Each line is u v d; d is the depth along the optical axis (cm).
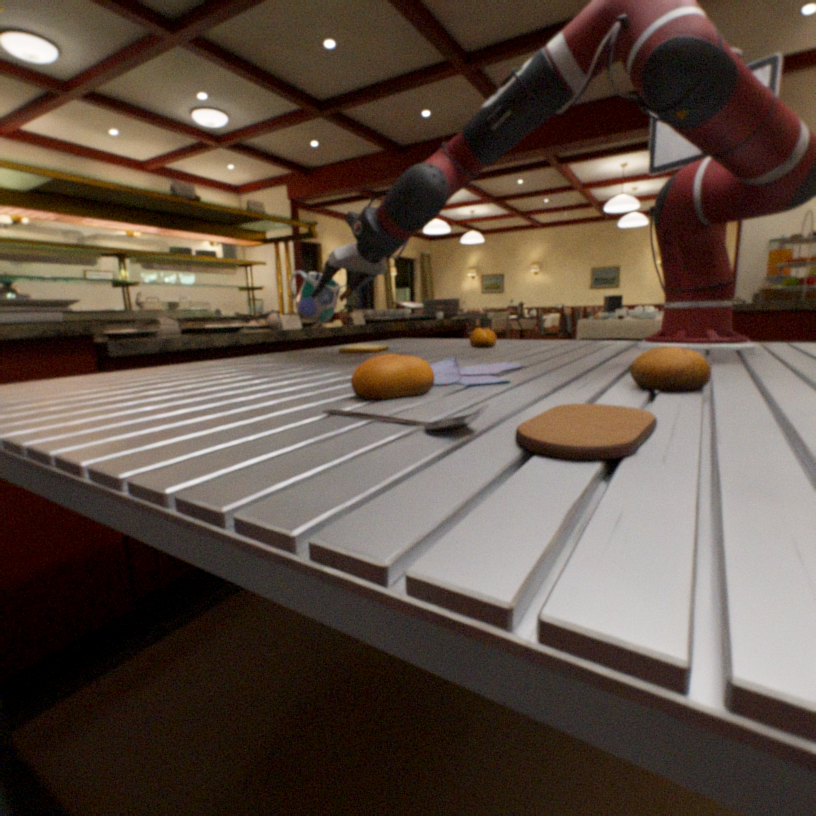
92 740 75.6
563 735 74.3
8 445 39.8
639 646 13.8
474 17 320.4
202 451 34.8
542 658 15.5
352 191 638.4
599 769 68.7
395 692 83.5
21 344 103.7
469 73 378.9
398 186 81.5
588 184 757.2
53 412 50.8
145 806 65.2
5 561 104.1
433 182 79.4
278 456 34.2
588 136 461.8
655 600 15.9
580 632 14.6
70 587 115.9
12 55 351.5
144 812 64.4
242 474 29.5
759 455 30.5
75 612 117.3
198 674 88.9
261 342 156.1
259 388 63.5
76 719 79.6
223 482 28.1
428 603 17.9
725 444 33.0
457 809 63.7
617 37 67.0
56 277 318.5
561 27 328.5
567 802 64.2
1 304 105.8
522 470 28.8
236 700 82.7
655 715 14.8
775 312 254.4
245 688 85.3
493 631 16.4
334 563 20.2
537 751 71.7
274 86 392.9
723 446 32.6
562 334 785.7
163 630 135.7
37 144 499.0
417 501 24.6
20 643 107.7
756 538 19.8
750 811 13.8
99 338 133.3
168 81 396.5
